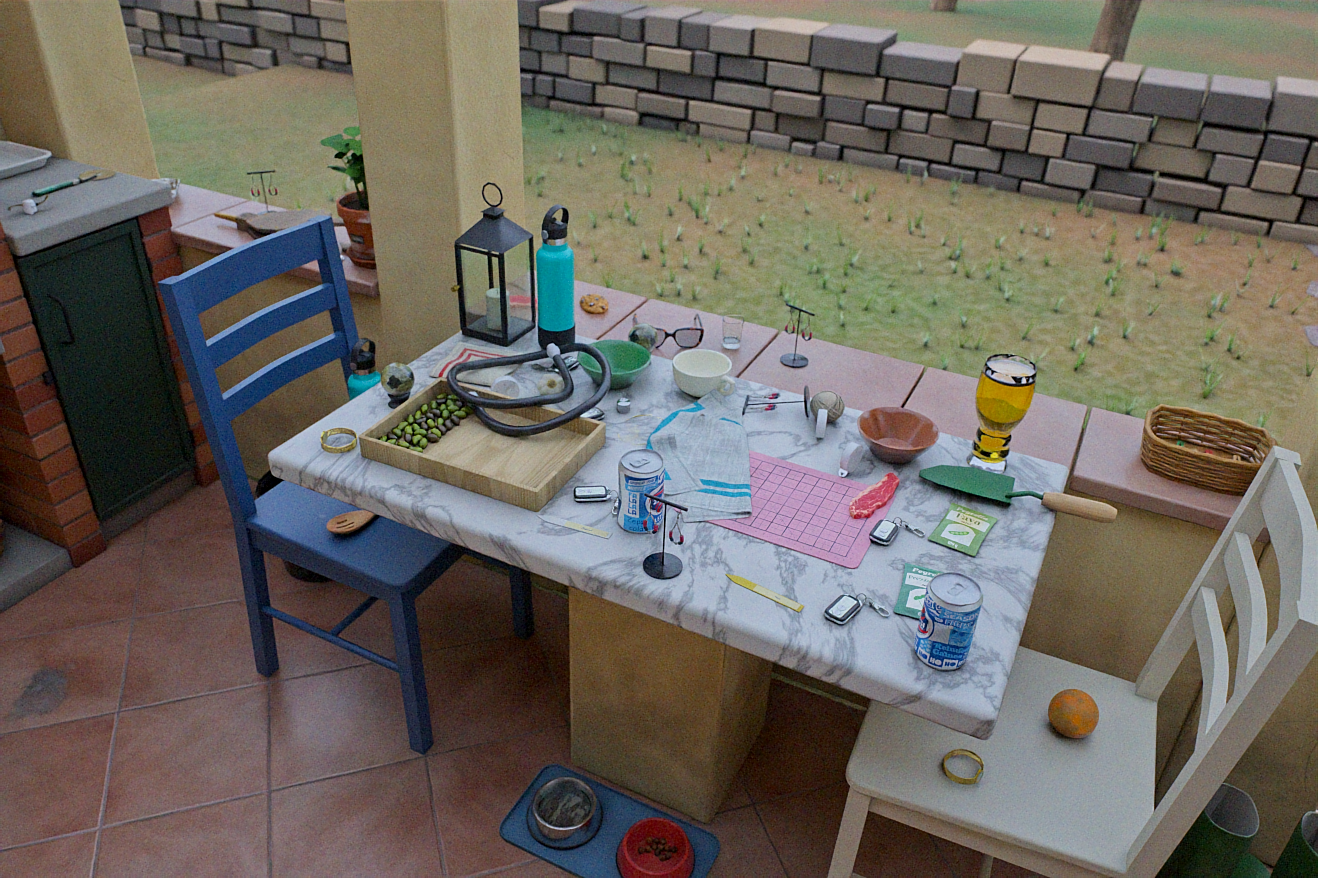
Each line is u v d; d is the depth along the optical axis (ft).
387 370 5.833
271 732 7.035
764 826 6.538
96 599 8.104
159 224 8.218
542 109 21.270
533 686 7.489
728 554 4.907
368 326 7.916
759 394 6.249
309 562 6.552
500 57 6.854
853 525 5.131
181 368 8.808
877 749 5.202
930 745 5.237
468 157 6.836
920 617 4.292
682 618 4.629
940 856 6.398
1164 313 13.629
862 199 17.140
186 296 5.918
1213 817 5.655
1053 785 5.050
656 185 17.358
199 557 8.588
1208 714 4.388
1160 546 5.797
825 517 5.179
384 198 7.159
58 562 8.265
